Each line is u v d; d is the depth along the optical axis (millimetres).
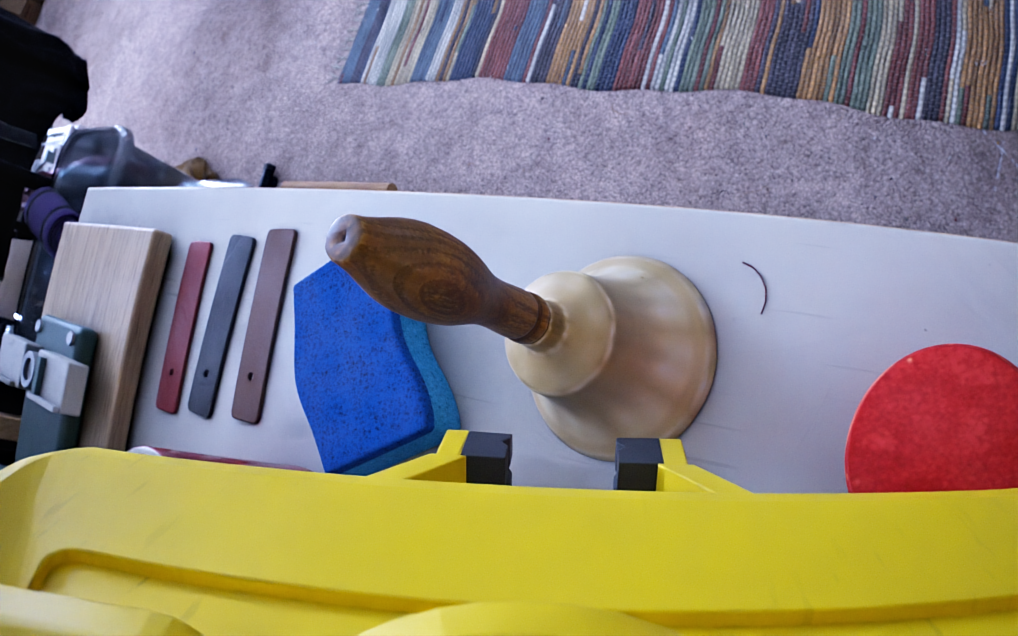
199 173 1728
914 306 271
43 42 1272
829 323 287
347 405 364
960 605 95
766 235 307
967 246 264
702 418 306
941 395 163
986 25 954
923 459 163
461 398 366
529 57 1359
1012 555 105
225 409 452
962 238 266
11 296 1774
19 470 119
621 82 1251
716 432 302
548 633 71
